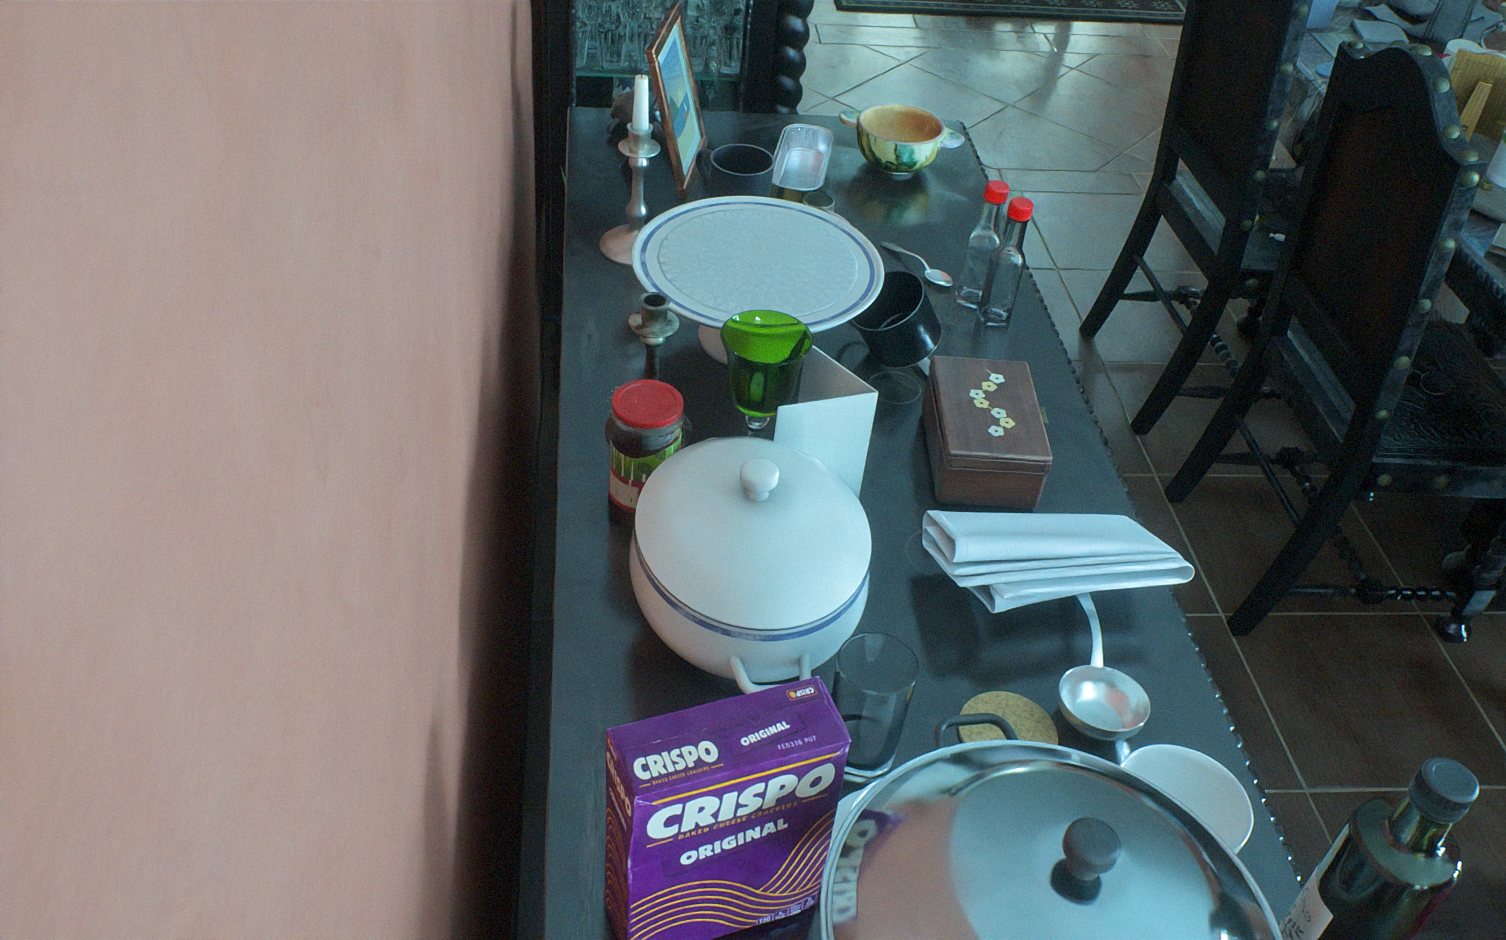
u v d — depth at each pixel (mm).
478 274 1310
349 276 596
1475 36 3091
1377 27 3070
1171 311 3065
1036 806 863
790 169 1987
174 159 342
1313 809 2348
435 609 951
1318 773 2408
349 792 605
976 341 1683
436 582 956
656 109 2006
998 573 1273
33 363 255
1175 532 2874
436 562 955
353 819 616
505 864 1847
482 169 1350
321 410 535
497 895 1676
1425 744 2477
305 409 504
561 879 1068
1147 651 1302
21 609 251
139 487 317
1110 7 5122
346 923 600
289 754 481
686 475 1211
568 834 1100
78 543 279
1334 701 2541
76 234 276
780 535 1148
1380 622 2711
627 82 2633
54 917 267
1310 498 2802
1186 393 3060
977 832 849
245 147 413
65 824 273
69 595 274
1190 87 2948
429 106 893
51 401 264
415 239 825
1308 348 2611
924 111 2015
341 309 577
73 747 277
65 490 271
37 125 256
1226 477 3027
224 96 388
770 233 1630
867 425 1368
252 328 423
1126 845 841
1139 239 3227
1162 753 1137
